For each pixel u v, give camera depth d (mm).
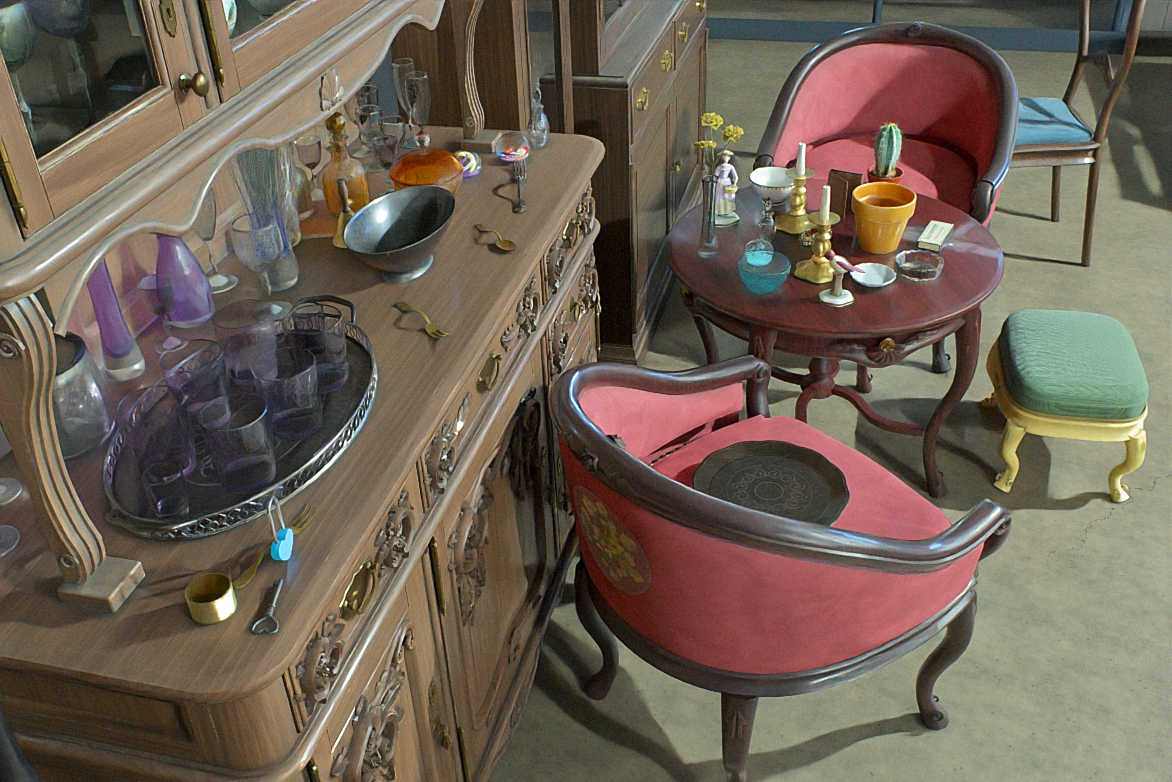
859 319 2388
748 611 1729
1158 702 2288
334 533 1286
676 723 2291
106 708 1226
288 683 1204
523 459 1972
